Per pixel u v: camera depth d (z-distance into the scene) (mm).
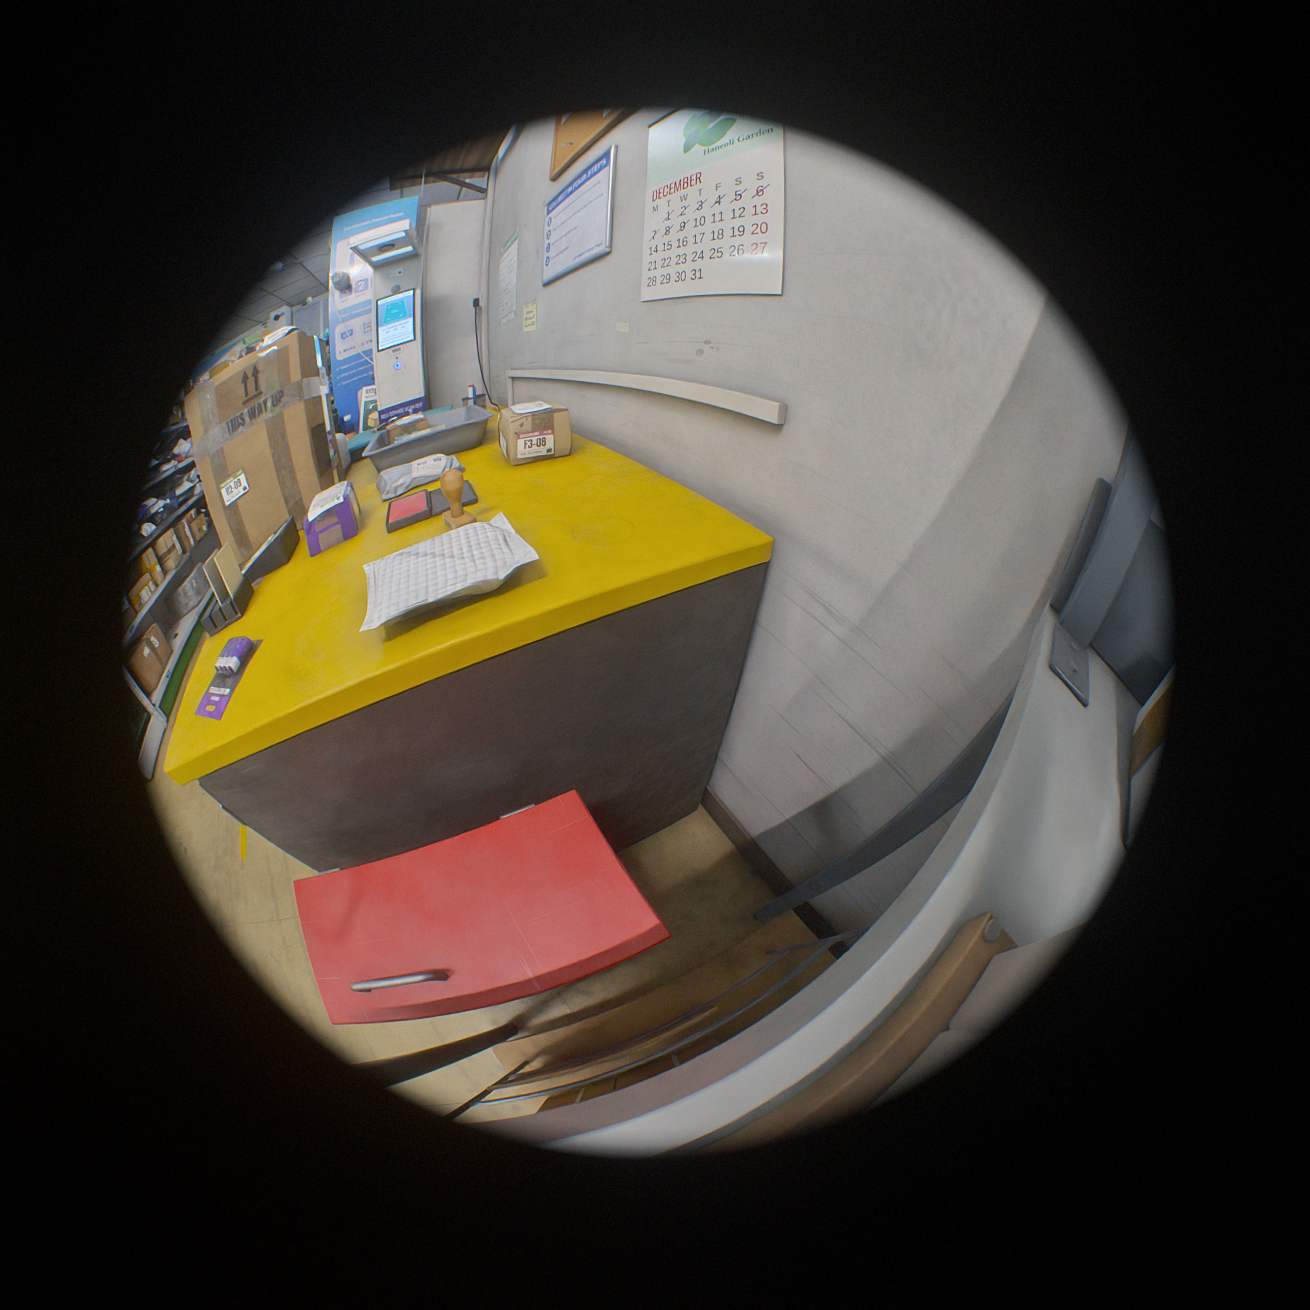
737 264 293
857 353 256
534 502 501
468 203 774
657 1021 424
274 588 362
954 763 243
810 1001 52
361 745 291
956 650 287
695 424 507
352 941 215
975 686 272
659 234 346
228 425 269
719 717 643
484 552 342
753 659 589
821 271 224
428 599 292
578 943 279
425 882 302
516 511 480
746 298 321
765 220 219
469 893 304
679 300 406
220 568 261
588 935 287
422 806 387
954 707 300
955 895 56
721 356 405
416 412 1187
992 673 252
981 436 192
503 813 484
